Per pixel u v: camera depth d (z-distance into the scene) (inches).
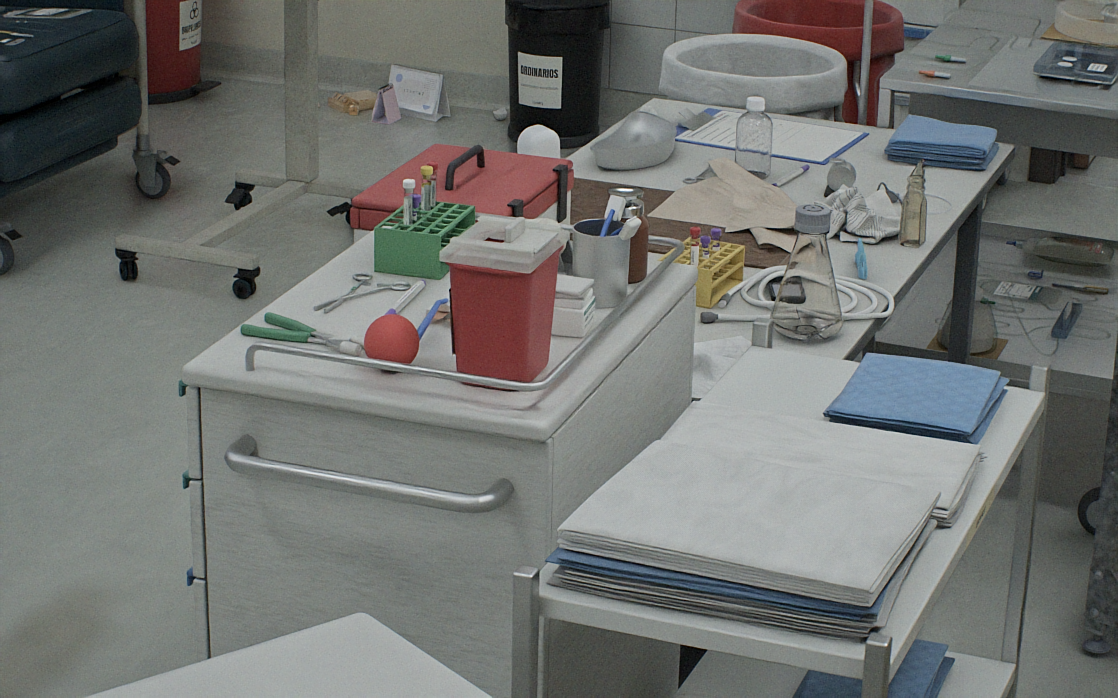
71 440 193.64
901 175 164.28
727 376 116.93
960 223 156.93
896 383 113.59
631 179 161.61
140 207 250.81
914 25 248.14
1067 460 194.89
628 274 118.62
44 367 208.28
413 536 106.63
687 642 93.06
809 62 192.70
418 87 284.28
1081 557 177.99
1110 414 157.35
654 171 163.47
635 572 93.52
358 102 286.89
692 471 100.50
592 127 275.68
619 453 113.05
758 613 92.52
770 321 120.79
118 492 184.59
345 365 107.90
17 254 236.09
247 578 110.41
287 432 107.05
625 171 163.29
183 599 168.25
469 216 122.62
